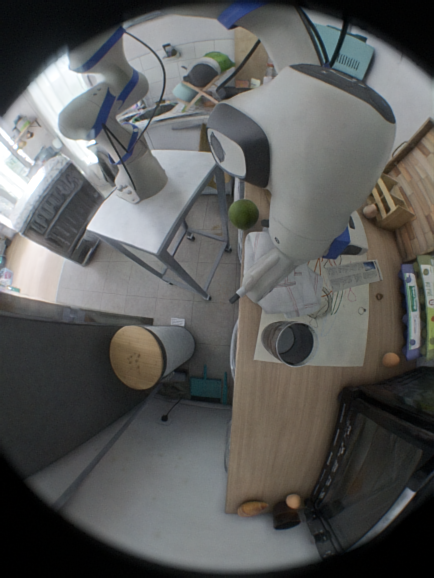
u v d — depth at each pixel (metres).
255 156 0.099
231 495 0.220
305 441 0.268
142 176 0.371
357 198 0.083
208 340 1.204
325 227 0.123
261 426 0.284
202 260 1.349
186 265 1.341
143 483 0.256
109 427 0.515
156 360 0.600
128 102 0.169
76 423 0.322
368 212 0.376
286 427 0.281
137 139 0.247
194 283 0.795
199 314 1.249
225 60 0.364
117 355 0.600
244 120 0.082
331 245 0.147
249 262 0.352
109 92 0.112
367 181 0.067
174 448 0.521
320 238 0.134
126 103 0.167
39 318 0.289
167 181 0.460
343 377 0.305
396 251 0.381
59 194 0.717
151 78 0.507
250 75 0.558
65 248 1.008
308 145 0.064
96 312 0.584
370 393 0.210
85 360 0.482
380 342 0.319
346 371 0.308
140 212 0.434
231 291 1.288
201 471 0.398
